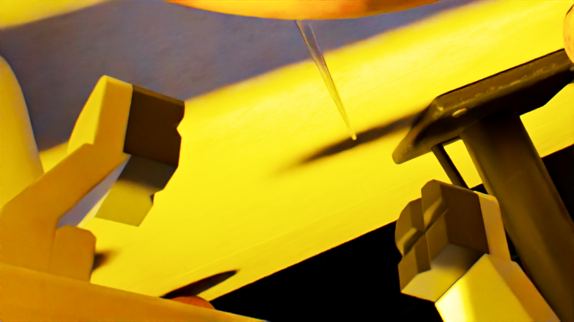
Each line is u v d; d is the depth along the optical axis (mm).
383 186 616
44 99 253
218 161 384
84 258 138
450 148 601
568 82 530
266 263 689
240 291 4818
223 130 349
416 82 413
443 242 185
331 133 427
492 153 505
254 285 4947
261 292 6444
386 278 2914
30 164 201
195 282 624
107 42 238
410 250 194
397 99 425
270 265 706
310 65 327
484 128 508
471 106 469
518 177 499
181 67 276
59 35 223
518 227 496
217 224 492
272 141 394
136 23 236
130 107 164
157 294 601
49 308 121
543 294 488
